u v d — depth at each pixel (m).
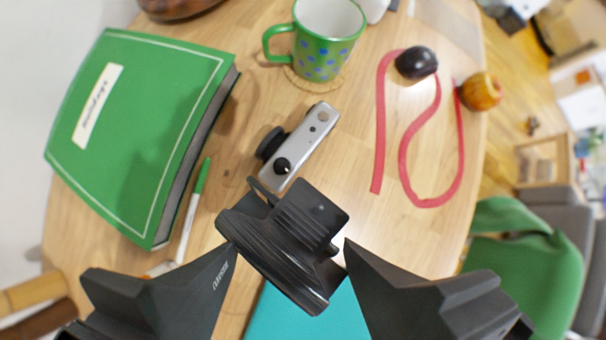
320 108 0.204
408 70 0.275
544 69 1.606
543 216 0.721
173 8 0.211
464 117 0.298
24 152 0.140
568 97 1.284
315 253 0.096
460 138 0.290
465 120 0.298
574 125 1.462
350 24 0.214
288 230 0.100
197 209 0.235
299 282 0.091
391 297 0.063
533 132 1.215
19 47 0.082
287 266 0.094
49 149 0.171
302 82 0.267
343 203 0.255
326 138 0.265
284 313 0.208
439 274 0.253
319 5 0.205
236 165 0.248
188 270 0.069
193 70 0.214
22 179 0.141
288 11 0.291
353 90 0.279
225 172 0.245
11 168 0.116
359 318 0.223
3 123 0.091
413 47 0.269
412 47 0.269
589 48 0.808
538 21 1.712
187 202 0.234
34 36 0.098
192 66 0.215
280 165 0.187
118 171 0.187
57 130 0.178
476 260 0.412
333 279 0.099
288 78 0.267
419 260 0.254
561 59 1.345
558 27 1.398
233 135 0.253
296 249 0.098
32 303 0.092
